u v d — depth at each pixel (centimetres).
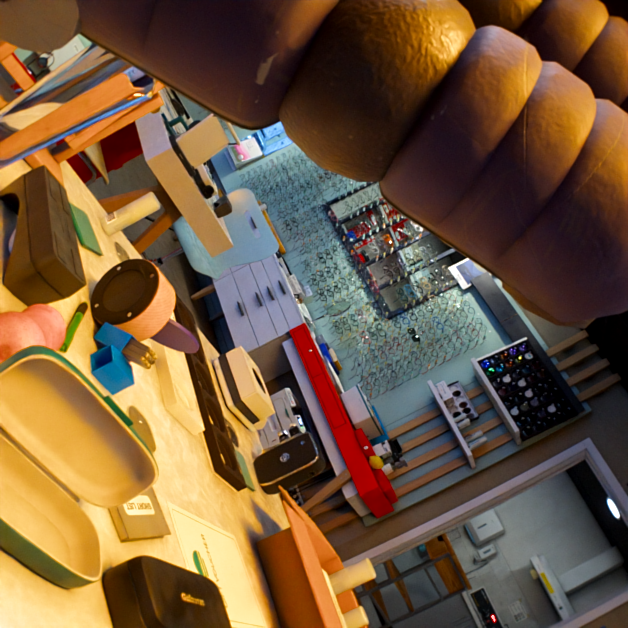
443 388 440.6
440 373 470.5
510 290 5.2
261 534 106.7
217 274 357.1
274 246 370.9
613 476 390.2
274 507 124.7
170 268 518.7
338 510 441.6
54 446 48.8
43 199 65.2
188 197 256.4
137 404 82.2
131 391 82.4
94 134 87.4
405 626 619.7
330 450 419.5
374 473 411.9
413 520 420.6
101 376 73.2
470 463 414.9
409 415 459.9
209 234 273.4
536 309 5.1
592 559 633.4
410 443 445.3
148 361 75.6
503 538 698.0
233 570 84.8
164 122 254.0
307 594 92.7
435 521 413.9
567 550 666.2
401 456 435.6
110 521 59.6
